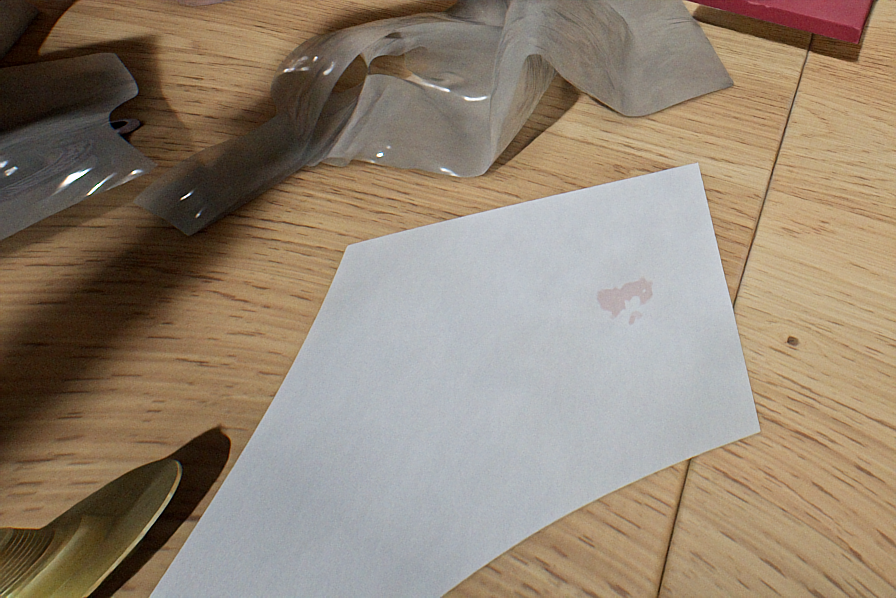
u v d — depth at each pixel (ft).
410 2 1.713
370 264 1.071
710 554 0.777
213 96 1.428
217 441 0.920
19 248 1.184
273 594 0.814
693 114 1.336
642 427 0.862
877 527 0.794
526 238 1.097
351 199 1.181
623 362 0.926
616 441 0.851
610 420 0.870
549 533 0.798
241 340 1.004
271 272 1.079
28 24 1.650
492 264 1.059
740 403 0.880
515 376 0.918
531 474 0.834
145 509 0.850
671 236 1.092
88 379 1.009
